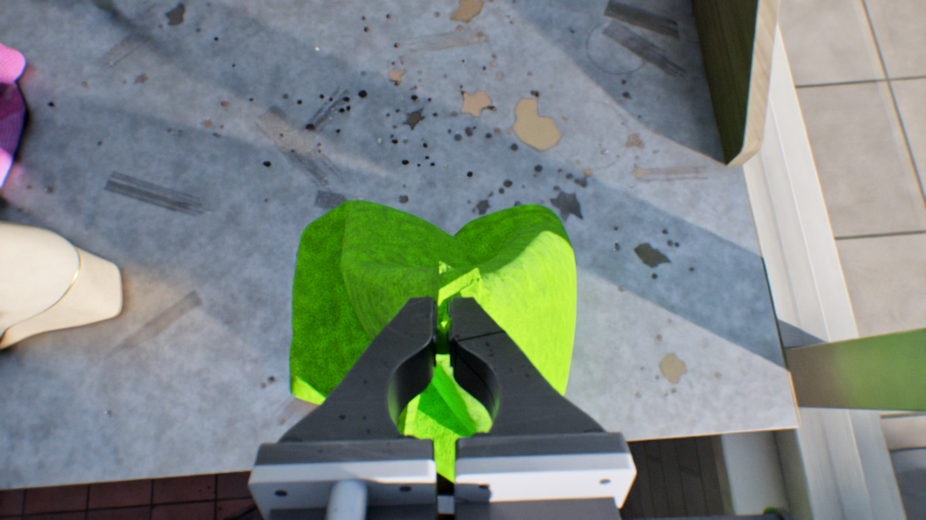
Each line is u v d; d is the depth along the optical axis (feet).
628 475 0.411
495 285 0.747
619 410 1.353
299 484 0.396
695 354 1.385
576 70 1.599
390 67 1.612
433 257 1.181
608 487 0.422
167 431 1.359
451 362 0.595
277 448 0.413
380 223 1.210
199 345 1.412
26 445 1.356
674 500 2.559
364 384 0.505
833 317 1.892
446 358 0.715
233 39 1.646
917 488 4.006
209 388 1.384
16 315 1.170
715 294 1.423
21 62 1.609
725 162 1.517
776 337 1.392
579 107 1.568
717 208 1.483
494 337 0.561
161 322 1.429
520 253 0.986
